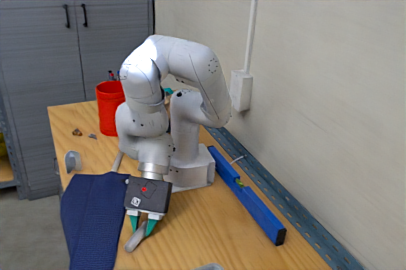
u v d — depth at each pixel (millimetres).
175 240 884
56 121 1363
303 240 904
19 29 1692
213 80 784
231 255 852
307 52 902
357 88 778
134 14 1880
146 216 951
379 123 742
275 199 1034
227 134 1286
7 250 1823
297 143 1000
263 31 1058
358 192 826
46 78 1846
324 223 953
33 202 2134
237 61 1224
